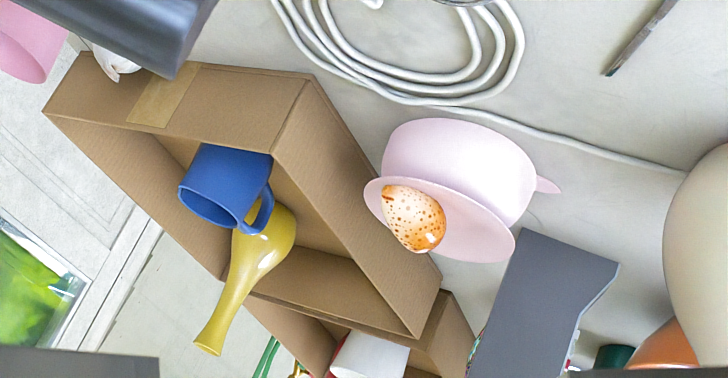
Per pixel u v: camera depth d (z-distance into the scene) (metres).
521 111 0.578
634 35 0.464
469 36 0.525
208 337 0.857
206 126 0.677
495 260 0.663
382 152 0.723
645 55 0.474
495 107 0.588
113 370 0.113
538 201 0.674
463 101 0.590
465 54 0.552
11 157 2.091
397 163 0.648
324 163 0.688
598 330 0.846
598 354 0.869
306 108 0.658
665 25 0.446
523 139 0.607
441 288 0.940
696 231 0.471
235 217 0.741
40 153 2.167
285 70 0.677
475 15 0.513
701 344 0.463
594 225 0.667
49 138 2.185
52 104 0.788
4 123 2.059
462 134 0.615
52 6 0.197
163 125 0.700
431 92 0.598
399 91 0.624
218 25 0.663
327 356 1.309
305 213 0.910
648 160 0.559
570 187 0.634
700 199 0.478
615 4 0.451
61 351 0.099
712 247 0.459
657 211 0.607
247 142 0.647
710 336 0.456
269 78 0.679
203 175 0.736
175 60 0.198
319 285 0.965
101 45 0.203
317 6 0.581
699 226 0.470
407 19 0.548
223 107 0.682
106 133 0.857
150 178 0.916
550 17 0.484
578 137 0.574
